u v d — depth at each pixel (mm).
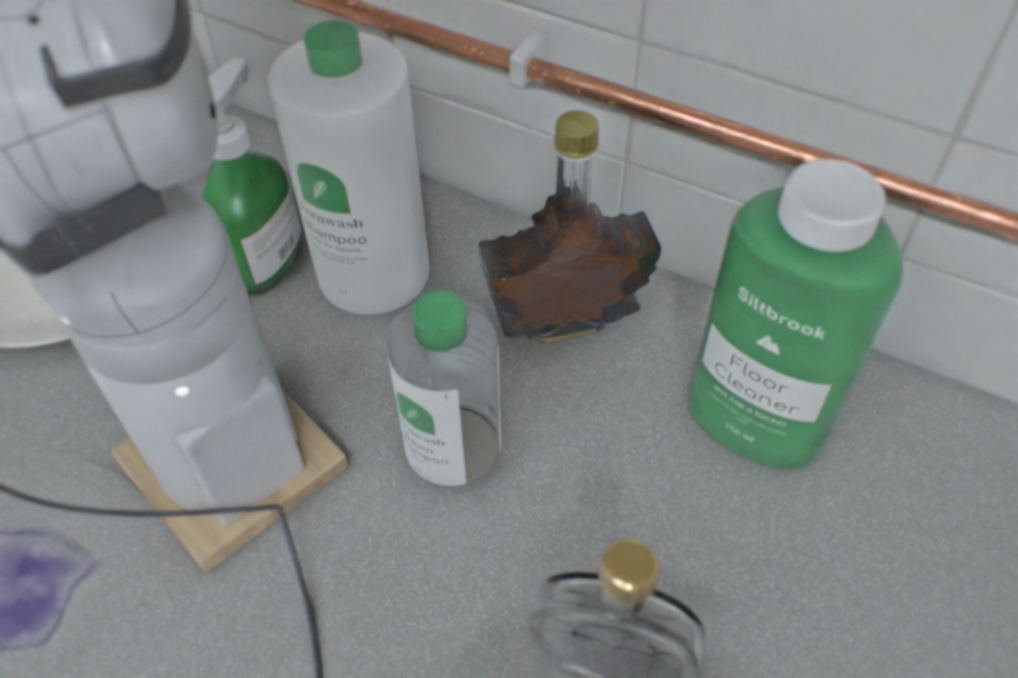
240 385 516
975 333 644
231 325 487
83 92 348
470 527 600
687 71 609
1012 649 549
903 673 541
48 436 645
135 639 556
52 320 696
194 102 376
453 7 669
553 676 541
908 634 555
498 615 564
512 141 736
